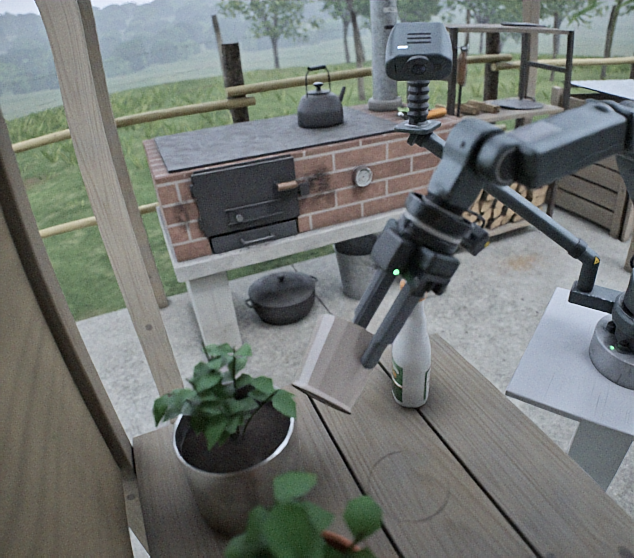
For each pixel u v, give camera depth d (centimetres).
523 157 36.5
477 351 199.5
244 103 230.9
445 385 65.7
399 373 59.4
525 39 258.8
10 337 32.2
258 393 44.2
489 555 44.2
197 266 169.6
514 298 232.0
